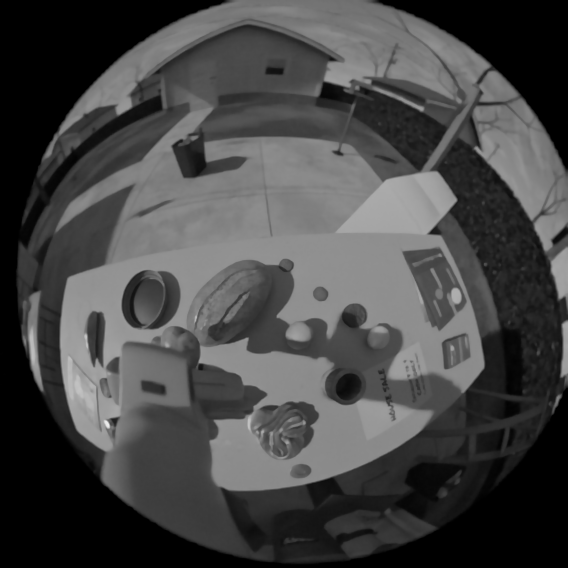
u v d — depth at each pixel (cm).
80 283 31.6
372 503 19.5
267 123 274.0
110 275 37.8
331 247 56.8
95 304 31.9
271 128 259.1
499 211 141.2
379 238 63.0
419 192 84.9
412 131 264.8
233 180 172.5
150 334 35.2
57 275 67.7
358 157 252.2
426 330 49.9
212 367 36.1
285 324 44.0
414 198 79.9
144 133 251.3
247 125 261.5
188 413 9.1
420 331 49.4
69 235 95.2
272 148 218.4
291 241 55.1
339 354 42.8
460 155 180.5
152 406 7.5
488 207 162.8
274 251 52.5
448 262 65.9
